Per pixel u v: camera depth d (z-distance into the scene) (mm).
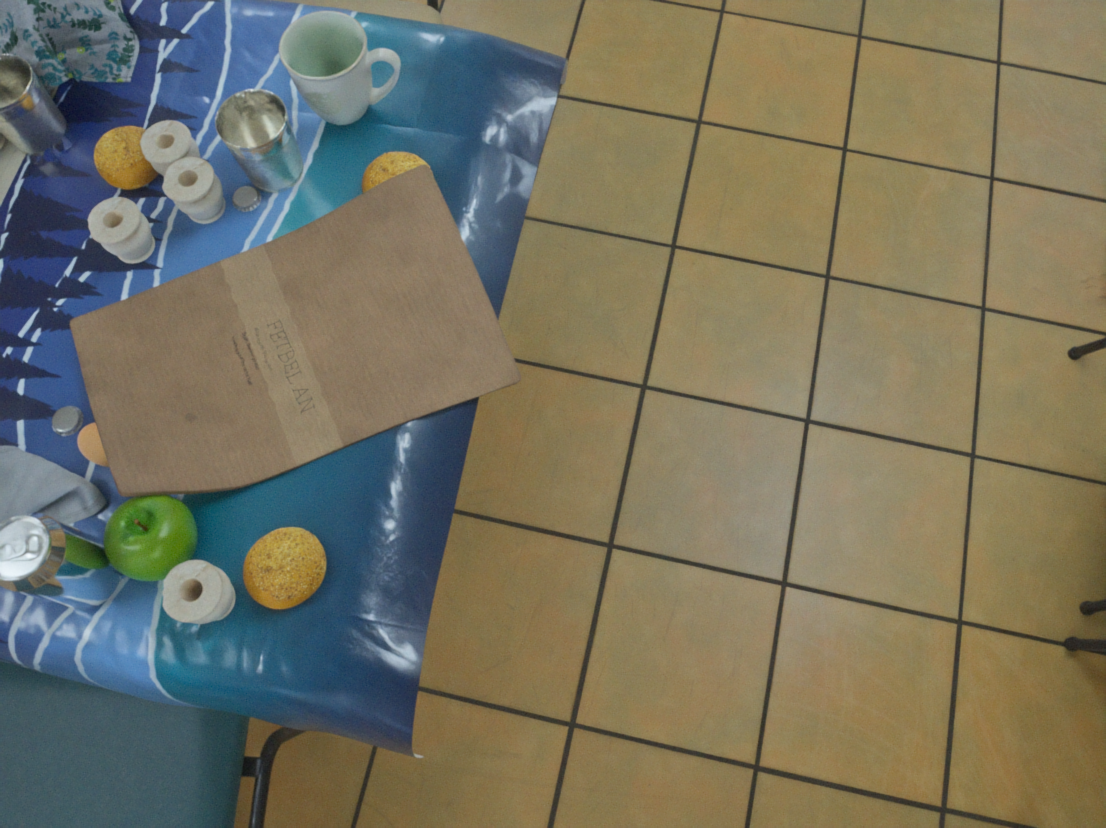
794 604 1573
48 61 970
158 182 988
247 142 974
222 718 1086
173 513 800
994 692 1520
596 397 1705
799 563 1597
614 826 1452
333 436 881
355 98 961
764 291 1781
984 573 1590
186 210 936
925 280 1789
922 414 1692
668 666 1538
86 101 1027
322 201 979
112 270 951
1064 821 1450
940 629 1557
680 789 1471
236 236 964
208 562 842
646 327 1755
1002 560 1597
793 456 1665
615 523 1625
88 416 895
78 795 1056
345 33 961
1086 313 1764
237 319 926
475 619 1565
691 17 2016
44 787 1059
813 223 1834
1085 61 1977
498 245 986
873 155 1892
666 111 1928
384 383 899
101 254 957
